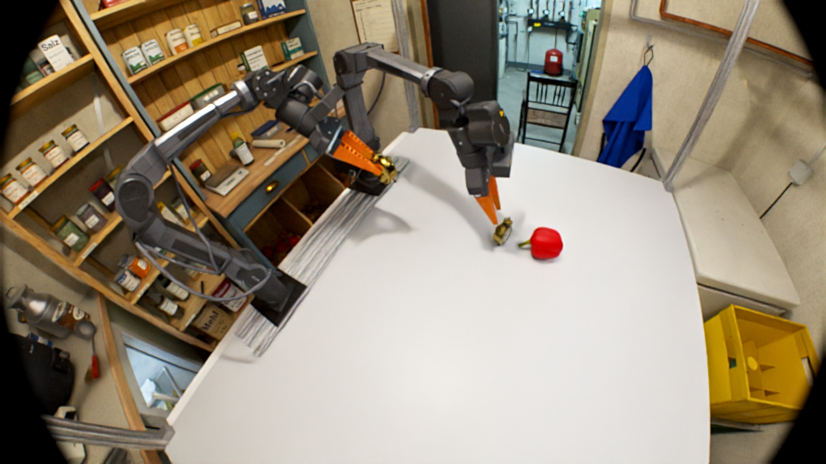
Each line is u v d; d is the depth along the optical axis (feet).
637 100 2.711
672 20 1.883
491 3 5.658
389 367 1.502
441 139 3.292
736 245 1.718
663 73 2.405
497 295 1.760
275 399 1.365
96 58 1.414
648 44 2.239
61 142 1.627
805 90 1.177
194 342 3.508
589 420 1.069
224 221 3.653
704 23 1.600
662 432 0.879
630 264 1.713
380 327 1.704
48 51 0.994
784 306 1.204
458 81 1.227
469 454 1.080
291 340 1.674
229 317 4.556
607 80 2.957
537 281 1.782
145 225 0.829
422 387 1.393
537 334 1.514
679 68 2.222
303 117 1.381
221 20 3.169
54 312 1.532
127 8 1.537
